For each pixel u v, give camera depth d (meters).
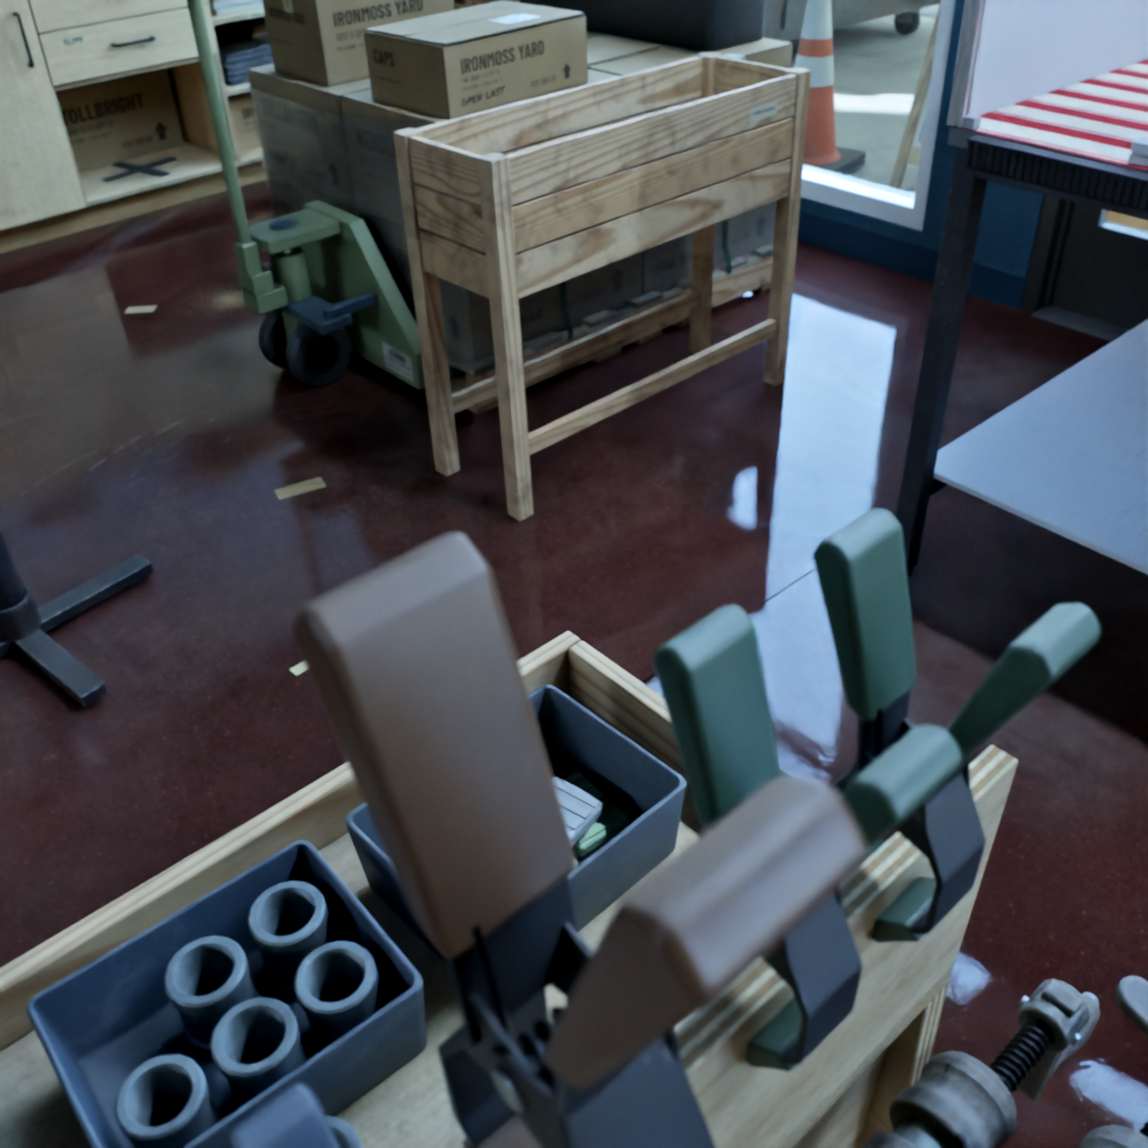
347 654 0.211
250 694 1.931
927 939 0.433
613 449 2.565
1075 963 1.446
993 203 3.040
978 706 0.293
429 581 0.223
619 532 2.292
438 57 2.329
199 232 3.892
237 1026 0.430
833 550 0.310
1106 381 2.271
